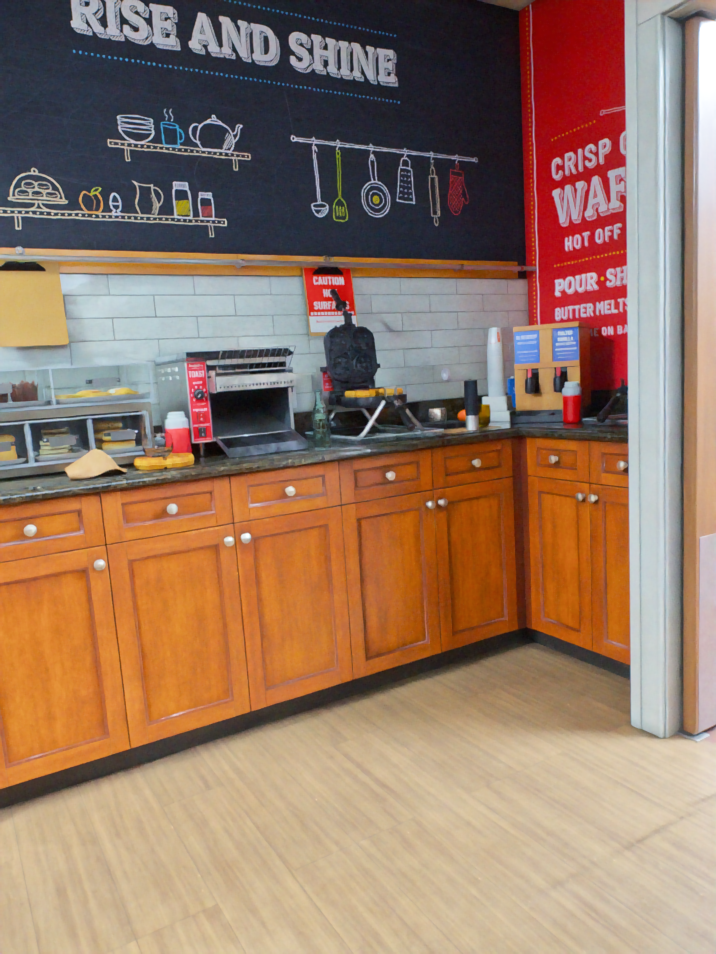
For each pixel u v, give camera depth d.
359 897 1.602
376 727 2.365
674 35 1.905
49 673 1.991
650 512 2.109
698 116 1.900
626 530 2.412
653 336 2.023
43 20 2.345
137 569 2.087
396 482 2.513
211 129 2.654
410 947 1.454
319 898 1.607
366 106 2.967
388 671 2.680
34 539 1.935
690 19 1.879
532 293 3.474
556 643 2.886
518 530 2.828
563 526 2.657
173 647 2.164
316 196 2.892
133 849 1.821
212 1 2.612
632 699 2.249
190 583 2.172
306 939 1.493
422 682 2.683
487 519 2.746
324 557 2.399
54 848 1.846
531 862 1.678
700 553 2.081
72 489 1.940
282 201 2.821
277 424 2.568
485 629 2.785
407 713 2.448
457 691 2.589
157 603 2.127
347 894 1.614
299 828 1.862
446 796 1.959
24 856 1.822
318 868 1.706
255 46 2.707
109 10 2.441
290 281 2.862
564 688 2.557
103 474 2.086
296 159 2.834
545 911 1.526
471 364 3.363
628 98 1.985
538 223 3.383
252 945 1.486
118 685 2.084
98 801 2.044
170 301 2.630
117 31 2.460
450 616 2.689
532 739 2.225
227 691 2.268
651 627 2.160
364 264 2.954
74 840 1.874
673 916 1.489
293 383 2.443
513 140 3.372
